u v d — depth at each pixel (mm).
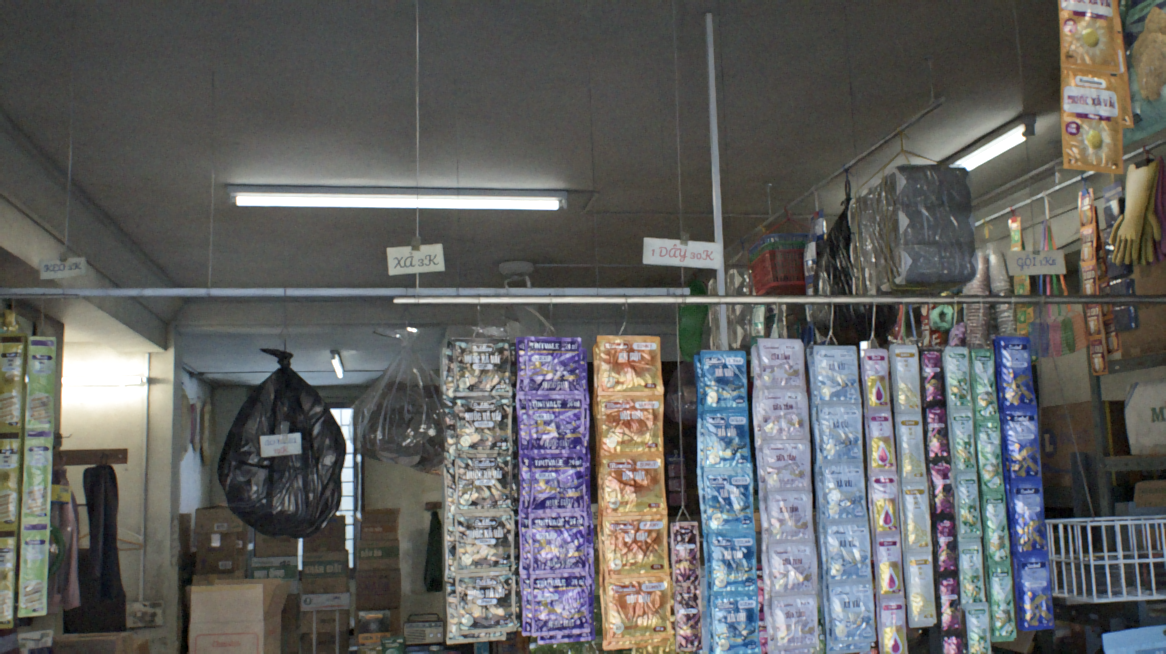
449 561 1701
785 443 1819
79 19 2610
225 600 4624
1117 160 1429
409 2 2573
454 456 1722
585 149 3743
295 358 7918
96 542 4151
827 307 3397
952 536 1854
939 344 4653
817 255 3721
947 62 3052
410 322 6583
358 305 6468
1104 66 1439
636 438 1773
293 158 3743
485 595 1697
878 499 1837
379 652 6034
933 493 1853
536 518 1724
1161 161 3290
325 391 10070
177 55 2840
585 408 1791
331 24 2681
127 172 3845
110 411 6218
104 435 6194
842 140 3730
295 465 2785
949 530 1853
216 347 7203
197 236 4822
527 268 5572
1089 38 1434
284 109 3263
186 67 2921
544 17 2678
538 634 1699
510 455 1747
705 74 3086
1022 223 4523
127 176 3892
